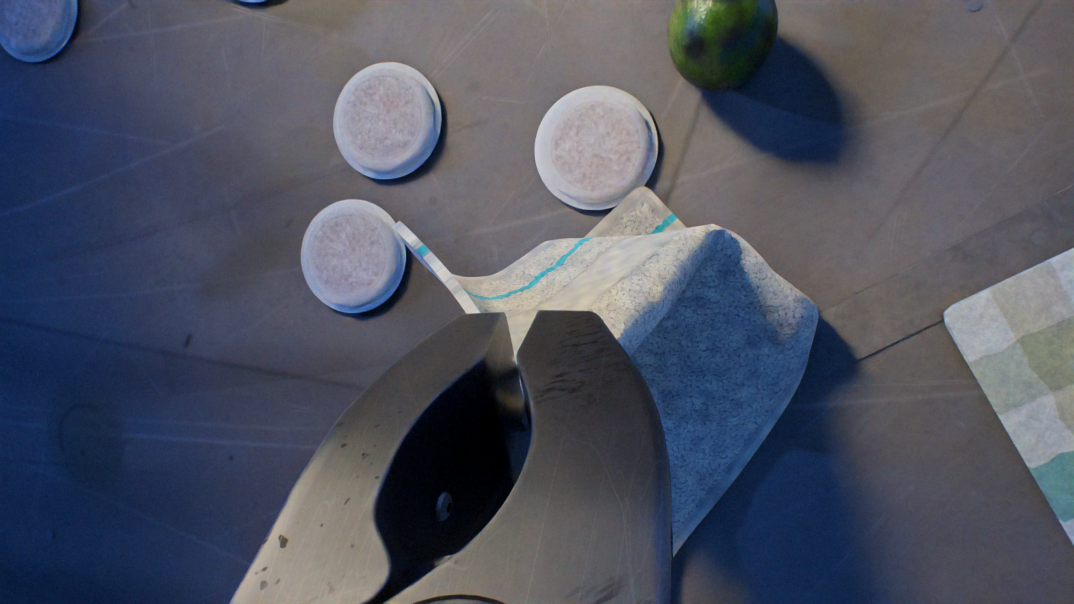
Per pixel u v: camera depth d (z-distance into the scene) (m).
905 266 0.291
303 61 0.345
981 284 0.285
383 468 0.098
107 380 0.378
